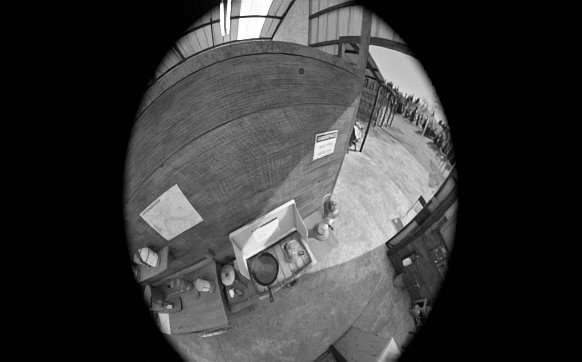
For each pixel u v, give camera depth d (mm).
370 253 1700
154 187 261
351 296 1326
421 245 844
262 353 865
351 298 1307
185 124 263
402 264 1137
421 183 3063
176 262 593
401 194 2584
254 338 996
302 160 780
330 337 997
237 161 518
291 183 871
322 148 810
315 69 398
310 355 858
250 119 428
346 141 926
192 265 743
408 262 1010
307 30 1310
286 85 405
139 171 165
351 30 726
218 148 418
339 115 680
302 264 948
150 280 406
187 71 156
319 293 1421
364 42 325
